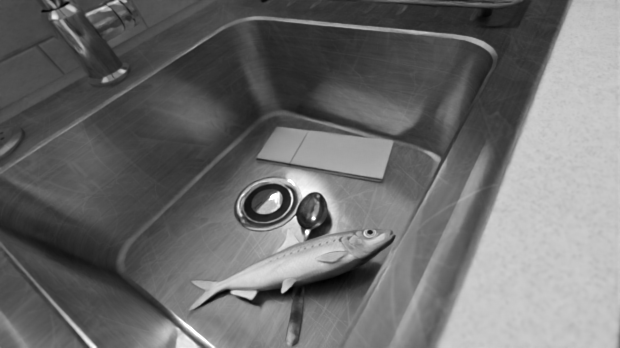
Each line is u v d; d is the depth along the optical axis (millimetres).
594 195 182
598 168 193
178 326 337
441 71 358
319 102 507
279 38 458
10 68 391
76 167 353
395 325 152
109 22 362
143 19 495
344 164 452
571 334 140
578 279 154
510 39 301
